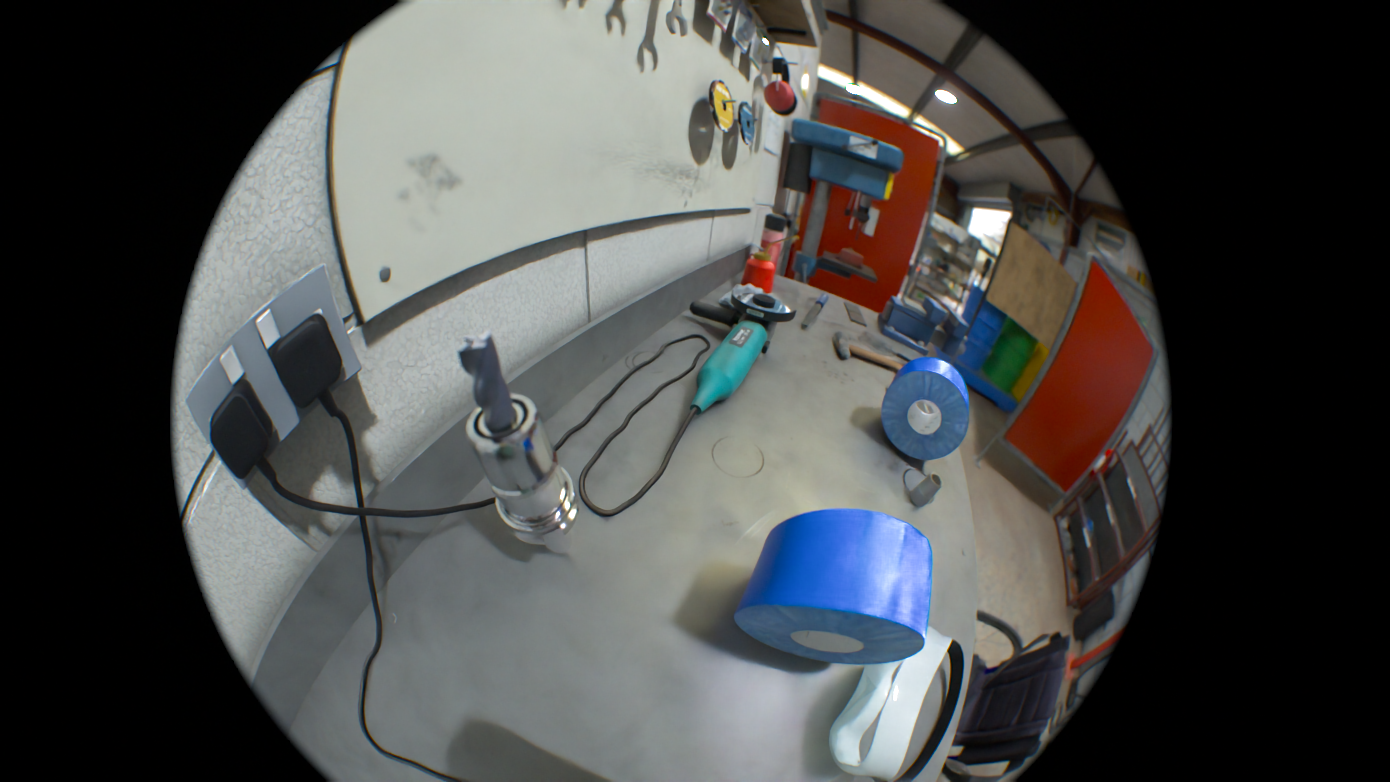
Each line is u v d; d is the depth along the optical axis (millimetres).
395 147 92
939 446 346
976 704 268
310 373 92
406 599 198
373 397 184
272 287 61
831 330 685
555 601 236
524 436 154
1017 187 1827
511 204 220
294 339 75
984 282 8322
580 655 203
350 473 174
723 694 186
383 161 92
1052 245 1423
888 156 670
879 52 1367
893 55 1230
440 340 234
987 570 999
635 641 219
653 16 148
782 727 159
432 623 190
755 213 921
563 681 183
